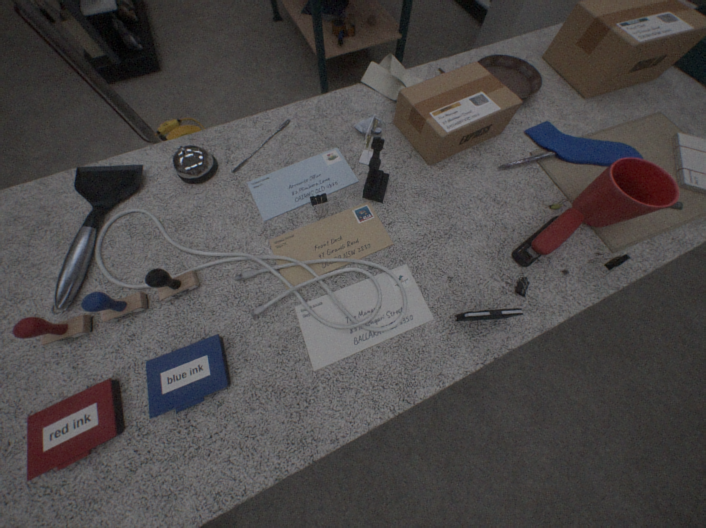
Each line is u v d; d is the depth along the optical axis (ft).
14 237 1.512
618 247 1.505
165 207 1.602
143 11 7.577
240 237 1.524
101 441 1.076
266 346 1.284
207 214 1.585
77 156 5.602
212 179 1.691
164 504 1.042
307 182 1.676
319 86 6.585
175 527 1.014
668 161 1.770
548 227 1.365
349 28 5.518
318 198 1.468
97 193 1.592
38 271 1.430
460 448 3.579
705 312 4.362
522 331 1.323
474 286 1.416
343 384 1.219
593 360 4.046
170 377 1.173
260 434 1.138
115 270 1.436
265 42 7.319
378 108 1.972
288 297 1.383
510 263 1.472
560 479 3.452
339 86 6.592
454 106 1.611
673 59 1.965
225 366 1.216
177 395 1.146
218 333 1.307
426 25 7.728
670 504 3.359
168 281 1.234
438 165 1.754
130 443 1.121
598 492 3.402
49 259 1.459
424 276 1.437
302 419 1.162
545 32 2.397
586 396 3.847
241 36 7.426
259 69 6.837
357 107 1.975
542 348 4.111
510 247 1.513
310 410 1.176
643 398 3.842
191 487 1.064
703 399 3.844
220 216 1.580
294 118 1.922
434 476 3.454
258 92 6.475
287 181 1.678
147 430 1.141
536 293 1.403
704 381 3.941
